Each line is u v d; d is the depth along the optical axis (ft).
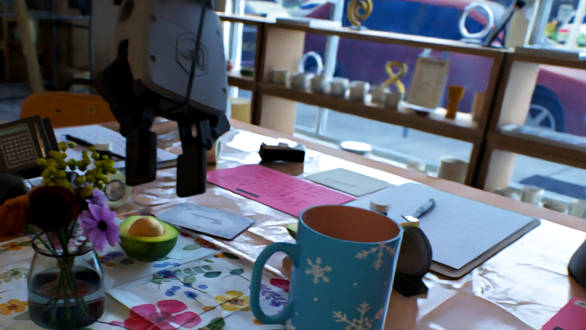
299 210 2.959
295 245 1.693
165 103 1.599
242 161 3.756
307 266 1.680
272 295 2.087
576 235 2.976
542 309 2.176
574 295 2.313
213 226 2.648
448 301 2.172
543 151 8.667
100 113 5.080
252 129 4.683
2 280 2.025
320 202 3.105
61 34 20.337
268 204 3.004
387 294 1.712
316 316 1.698
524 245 2.781
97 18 18.615
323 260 1.634
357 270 1.616
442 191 3.469
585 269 2.408
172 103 1.599
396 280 2.292
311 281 1.679
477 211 3.144
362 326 1.693
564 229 3.047
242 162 3.733
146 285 2.080
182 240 2.475
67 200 1.559
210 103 1.619
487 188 9.591
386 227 1.807
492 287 2.317
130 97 1.486
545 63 8.400
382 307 1.713
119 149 3.702
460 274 2.381
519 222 3.032
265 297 2.070
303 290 1.712
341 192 3.317
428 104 10.629
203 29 1.636
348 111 10.941
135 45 1.484
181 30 1.565
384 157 12.596
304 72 12.447
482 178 9.420
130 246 2.138
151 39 1.486
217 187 3.209
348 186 3.413
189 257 2.326
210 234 2.578
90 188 1.638
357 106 10.758
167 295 2.025
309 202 3.090
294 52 12.686
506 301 2.213
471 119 10.081
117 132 4.155
